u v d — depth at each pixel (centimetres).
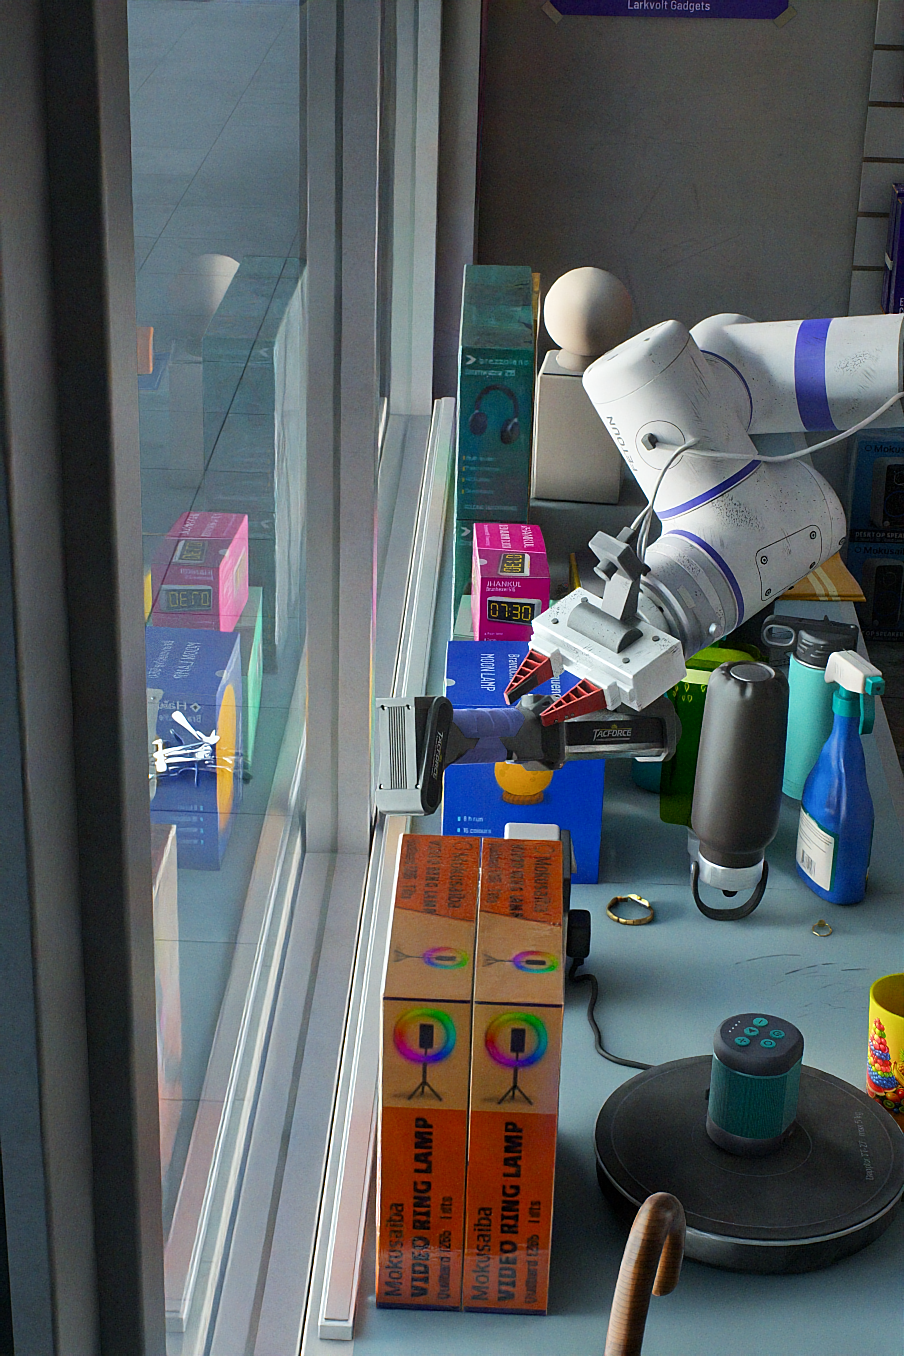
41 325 83.3
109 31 84.0
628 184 440.9
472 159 399.0
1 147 75.8
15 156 77.9
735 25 428.4
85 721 93.2
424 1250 193.5
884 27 425.8
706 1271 201.5
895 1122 213.7
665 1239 164.9
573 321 354.7
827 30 428.1
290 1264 205.7
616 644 196.3
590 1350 192.2
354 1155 211.9
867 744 293.4
